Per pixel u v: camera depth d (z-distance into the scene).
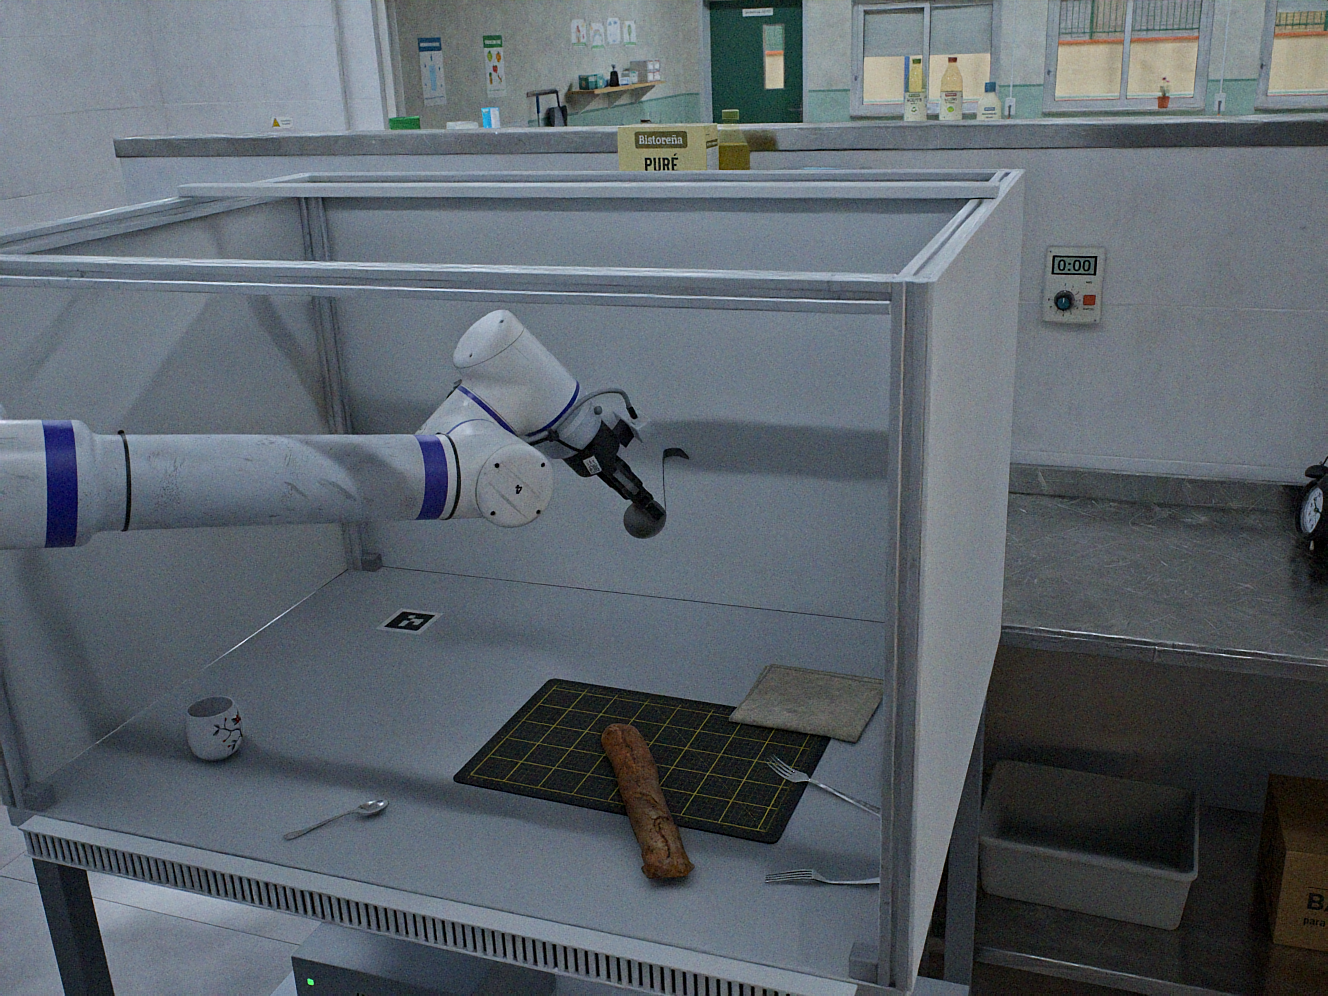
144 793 1.709
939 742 1.350
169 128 6.188
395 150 2.969
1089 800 2.644
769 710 1.827
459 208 2.117
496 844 1.568
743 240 1.972
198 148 3.150
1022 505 2.609
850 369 1.982
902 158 2.596
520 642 2.090
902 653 1.185
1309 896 2.285
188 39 5.990
